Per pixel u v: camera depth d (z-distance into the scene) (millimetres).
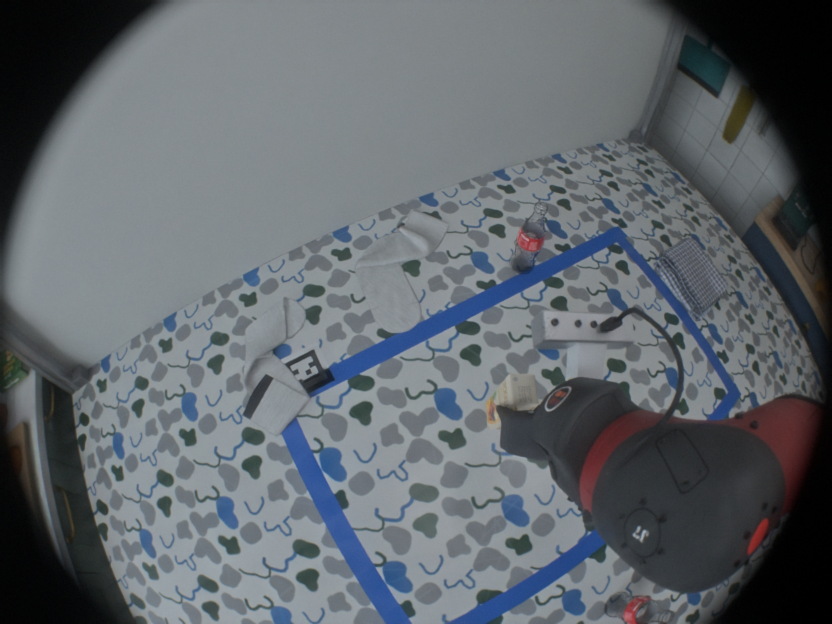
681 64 1001
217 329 708
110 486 544
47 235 381
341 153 651
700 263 708
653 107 893
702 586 101
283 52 422
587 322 286
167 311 711
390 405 641
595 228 828
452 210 842
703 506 111
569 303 731
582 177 916
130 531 506
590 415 215
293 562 516
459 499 569
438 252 786
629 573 484
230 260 715
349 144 642
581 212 851
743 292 757
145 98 350
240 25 344
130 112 350
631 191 904
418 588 500
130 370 664
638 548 138
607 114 895
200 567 494
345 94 545
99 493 532
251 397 637
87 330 589
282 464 592
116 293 583
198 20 299
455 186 880
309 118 552
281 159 593
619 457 177
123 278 571
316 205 727
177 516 535
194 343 694
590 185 902
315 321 714
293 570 509
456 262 774
